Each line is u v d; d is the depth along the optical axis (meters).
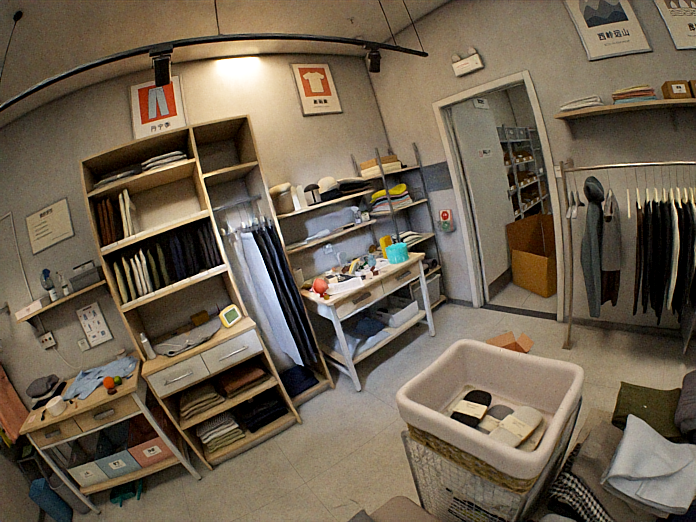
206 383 1.689
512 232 2.977
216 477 1.373
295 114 2.392
